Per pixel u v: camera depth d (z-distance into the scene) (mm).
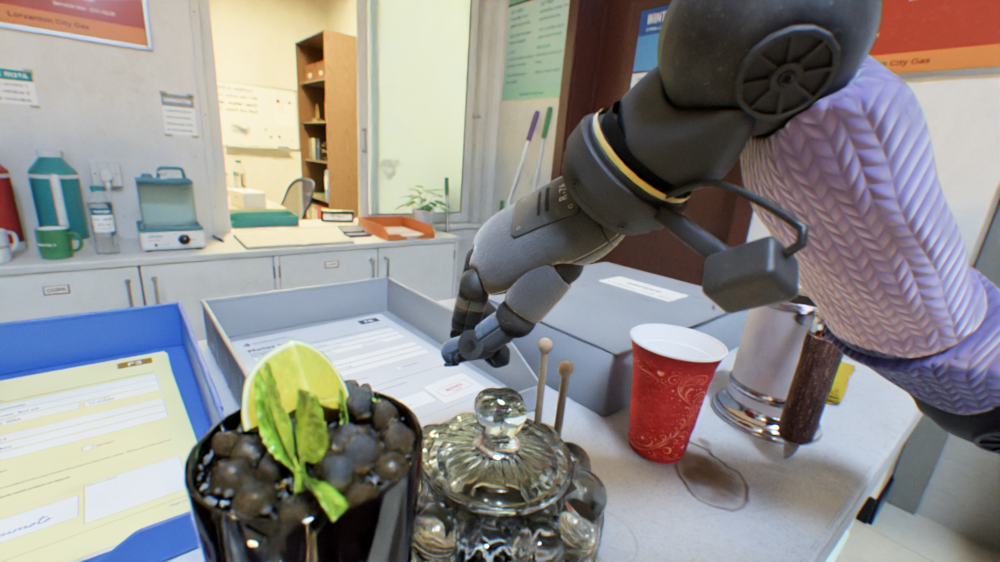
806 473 403
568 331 491
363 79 2179
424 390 481
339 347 568
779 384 443
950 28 1210
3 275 1310
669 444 391
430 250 2211
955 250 205
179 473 339
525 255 232
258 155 5079
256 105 4926
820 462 420
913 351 238
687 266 2066
